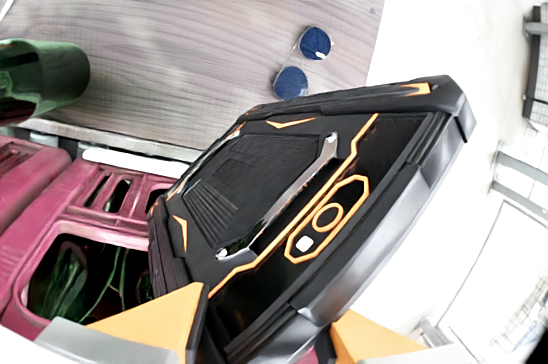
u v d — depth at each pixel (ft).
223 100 1.355
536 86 3.915
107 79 1.236
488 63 3.889
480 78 3.941
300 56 1.348
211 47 1.275
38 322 0.418
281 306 0.228
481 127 4.227
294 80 1.336
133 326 0.187
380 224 0.225
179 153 1.404
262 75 1.349
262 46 1.309
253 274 0.291
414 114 0.295
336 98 0.479
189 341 0.203
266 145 0.565
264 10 1.259
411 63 3.669
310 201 0.321
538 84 3.671
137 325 0.190
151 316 0.208
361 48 1.378
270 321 0.223
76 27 1.133
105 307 1.234
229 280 0.311
